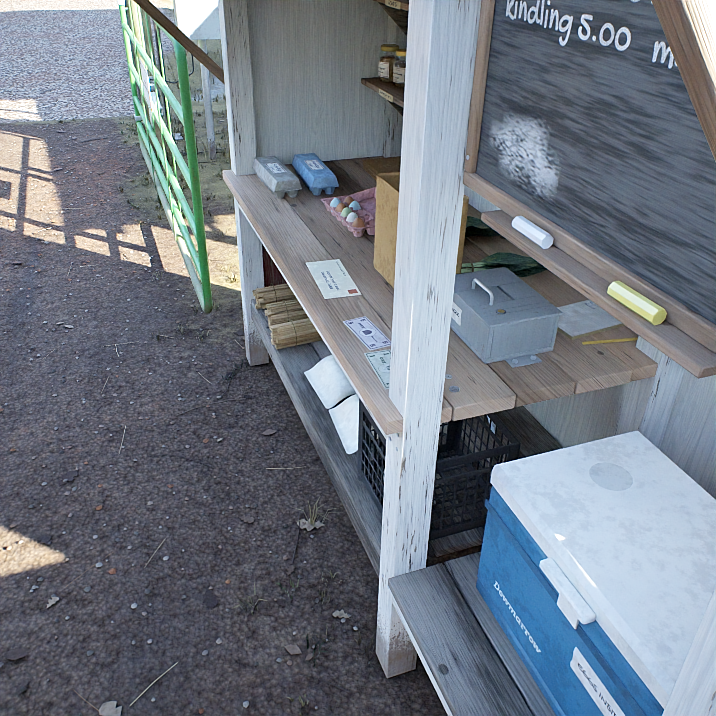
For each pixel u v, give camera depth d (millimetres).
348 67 2831
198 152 6122
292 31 2689
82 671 1976
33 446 2788
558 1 936
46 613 2137
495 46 1091
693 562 1290
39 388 3120
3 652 2032
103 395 3068
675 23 315
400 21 2698
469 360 1687
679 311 810
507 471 1487
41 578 2235
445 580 1734
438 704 1913
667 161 805
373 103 2942
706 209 765
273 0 2612
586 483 1461
